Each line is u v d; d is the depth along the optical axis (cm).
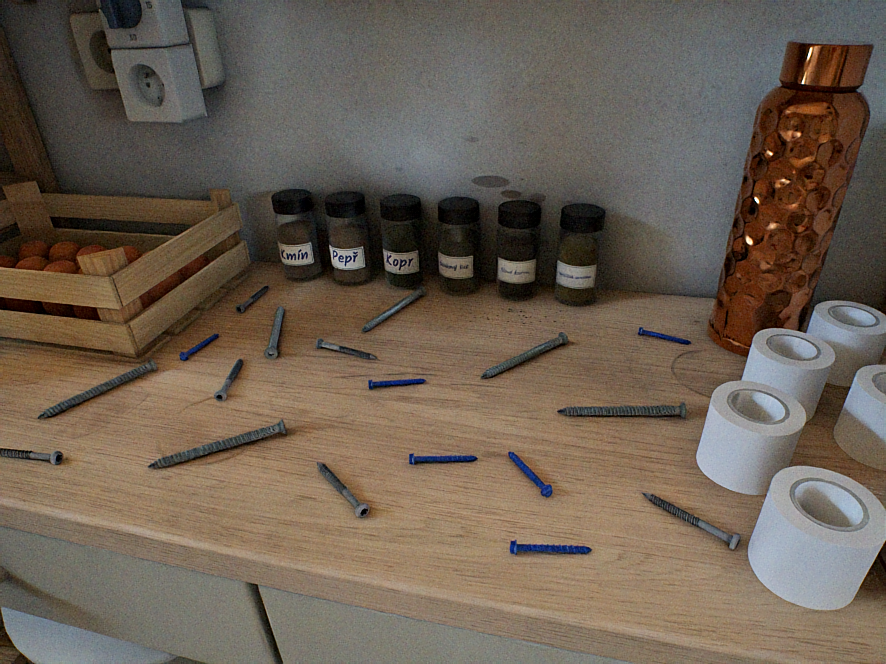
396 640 35.5
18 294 50.8
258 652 40.6
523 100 55.1
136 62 53.8
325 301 61.6
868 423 38.0
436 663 35.8
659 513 36.0
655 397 46.1
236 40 58.4
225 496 38.0
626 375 48.8
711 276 59.5
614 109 53.6
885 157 50.3
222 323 58.1
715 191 55.2
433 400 46.5
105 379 50.0
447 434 42.9
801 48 40.0
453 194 61.5
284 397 47.2
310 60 57.7
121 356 52.2
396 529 35.5
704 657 29.1
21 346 54.8
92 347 52.0
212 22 57.7
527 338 54.2
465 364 50.8
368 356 51.6
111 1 49.2
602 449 41.1
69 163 70.9
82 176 71.4
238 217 64.4
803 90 41.1
